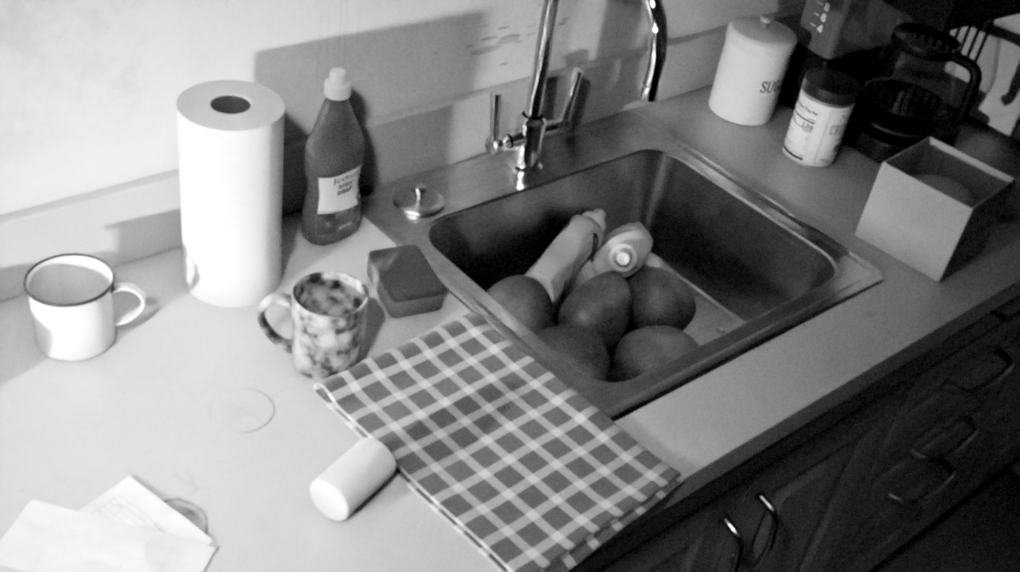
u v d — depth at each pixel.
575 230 1.593
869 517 1.966
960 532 2.428
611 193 1.699
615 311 1.525
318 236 1.387
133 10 1.169
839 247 1.553
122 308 1.257
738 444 1.219
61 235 1.240
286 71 1.339
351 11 1.353
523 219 1.593
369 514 1.072
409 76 1.472
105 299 1.162
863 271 1.516
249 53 1.291
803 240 1.562
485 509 1.089
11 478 1.047
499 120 1.607
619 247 1.556
